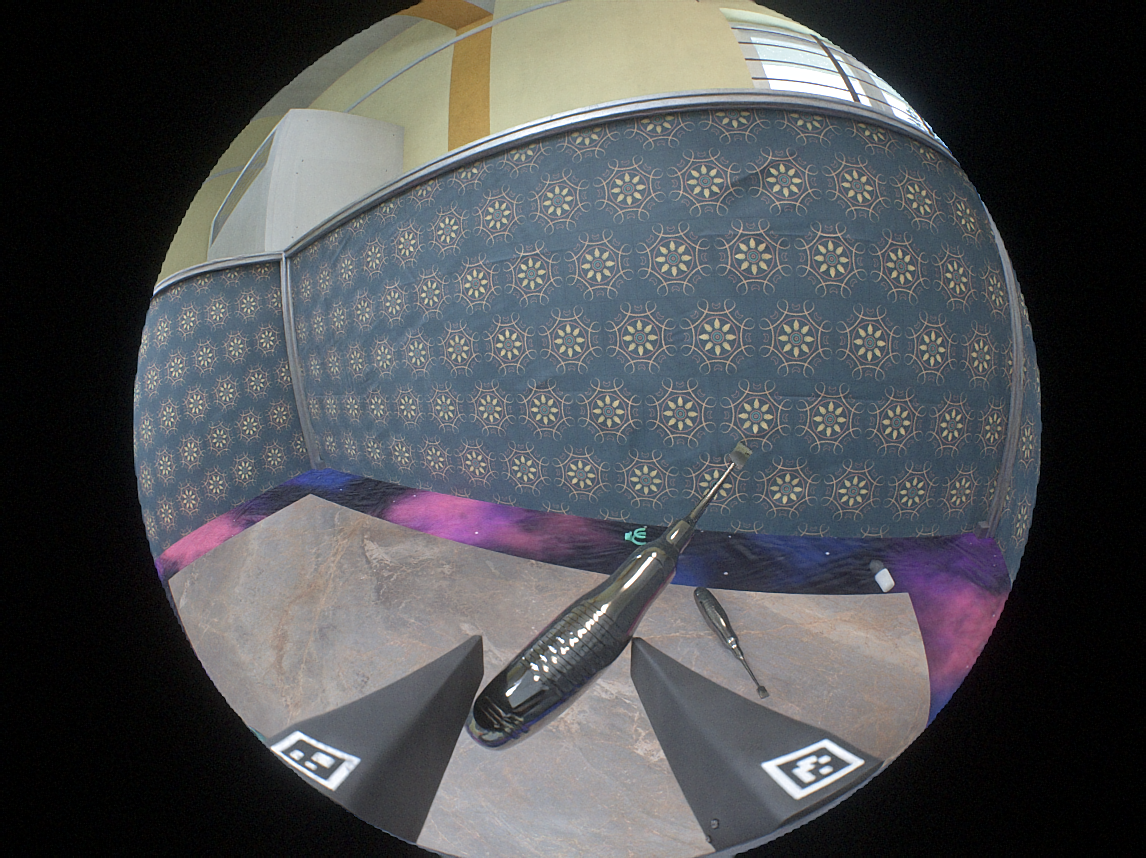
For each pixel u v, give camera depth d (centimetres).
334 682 34.3
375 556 63.9
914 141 30.7
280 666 33.8
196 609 36.1
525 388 72.4
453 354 76.5
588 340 65.0
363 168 134.3
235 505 81.4
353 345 88.5
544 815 21.1
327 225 77.7
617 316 61.9
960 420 43.2
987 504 42.5
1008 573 27.7
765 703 31.2
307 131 96.6
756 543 61.0
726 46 87.0
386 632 45.2
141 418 42.5
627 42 100.0
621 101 46.9
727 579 53.4
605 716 33.2
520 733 10.0
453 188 65.2
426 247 71.5
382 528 74.1
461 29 116.2
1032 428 27.1
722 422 60.6
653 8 86.7
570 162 56.1
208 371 71.5
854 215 42.5
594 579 57.0
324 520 76.9
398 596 53.2
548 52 112.1
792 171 44.1
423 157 150.7
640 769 26.2
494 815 20.6
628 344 62.7
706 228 52.3
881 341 46.7
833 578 48.2
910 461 49.2
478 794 23.0
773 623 42.8
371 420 93.5
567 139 54.8
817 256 47.2
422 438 87.2
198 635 29.4
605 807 22.0
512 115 129.0
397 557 63.9
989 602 26.8
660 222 54.6
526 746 29.5
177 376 59.5
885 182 37.9
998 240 25.8
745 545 60.9
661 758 27.2
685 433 63.5
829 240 45.6
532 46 112.6
